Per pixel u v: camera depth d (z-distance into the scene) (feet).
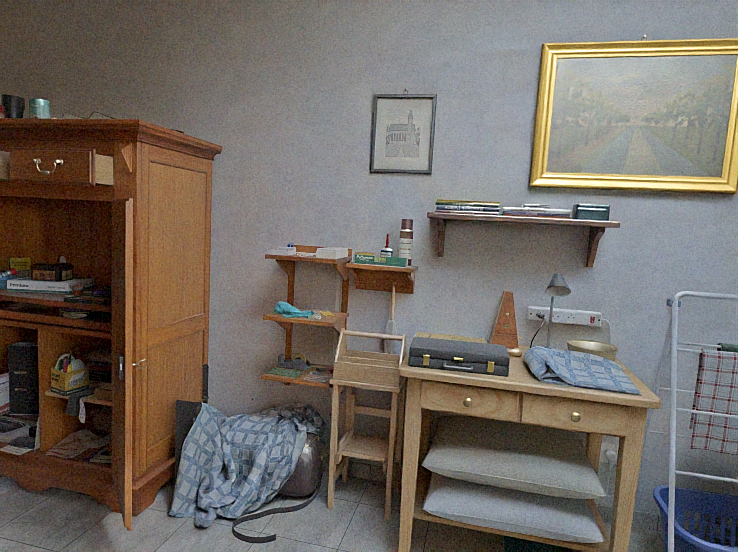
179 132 6.146
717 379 4.961
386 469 6.226
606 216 5.777
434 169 6.650
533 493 5.331
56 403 6.620
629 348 6.278
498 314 6.164
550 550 5.846
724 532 5.735
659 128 5.902
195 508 6.284
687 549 5.032
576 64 6.051
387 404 7.115
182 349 6.863
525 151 6.356
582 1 6.042
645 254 6.134
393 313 6.852
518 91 6.310
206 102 7.353
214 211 7.487
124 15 7.543
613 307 6.278
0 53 8.149
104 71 7.716
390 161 6.760
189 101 7.417
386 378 6.094
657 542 6.143
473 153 6.511
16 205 7.415
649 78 5.878
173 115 7.502
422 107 6.589
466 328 6.745
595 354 5.650
